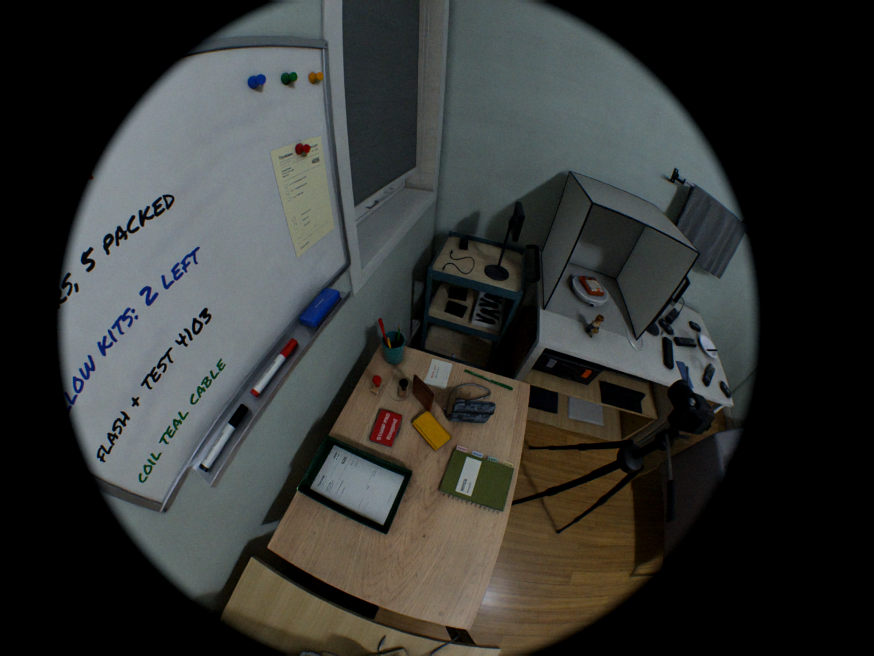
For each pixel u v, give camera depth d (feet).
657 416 3.301
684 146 1.971
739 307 2.796
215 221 0.946
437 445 2.184
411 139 3.375
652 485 3.449
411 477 2.025
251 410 1.323
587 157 3.033
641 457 1.615
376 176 2.842
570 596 2.343
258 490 1.753
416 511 1.826
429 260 5.498
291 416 2.071
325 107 1.270
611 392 3.706
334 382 2.747
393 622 2.346
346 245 2.105
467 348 5.360
